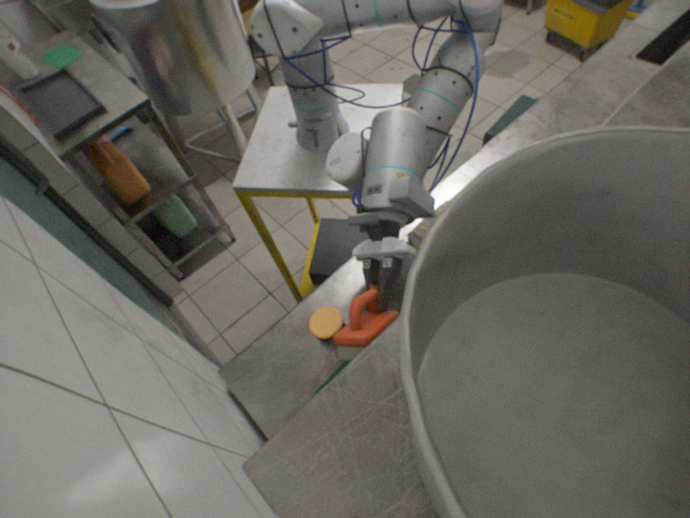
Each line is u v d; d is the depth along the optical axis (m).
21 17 2.315
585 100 1.177
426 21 0.777
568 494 0.230
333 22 0.793
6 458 0.187
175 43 1.751
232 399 0.867
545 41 2.799
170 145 1.616
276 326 0.919
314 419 0.276
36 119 1.479
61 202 1.368
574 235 0.264
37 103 1.531
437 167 2.293
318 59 0.950
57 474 0.205
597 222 0.251
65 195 1.384
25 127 1.179
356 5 0.762
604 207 0.238
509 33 2.896
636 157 0.203
